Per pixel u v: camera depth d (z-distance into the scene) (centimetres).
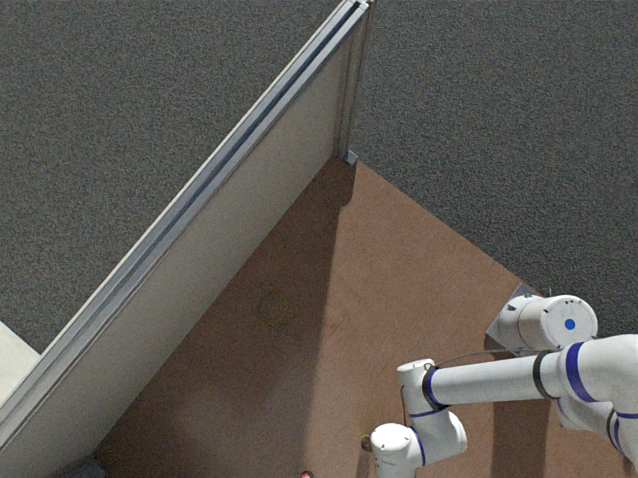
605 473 170.3
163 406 172.9
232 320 177.9
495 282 180.9
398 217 184.6
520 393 113.7
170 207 94.7
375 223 184.2
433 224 184.3
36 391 88.9
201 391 173.8
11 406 88.5
